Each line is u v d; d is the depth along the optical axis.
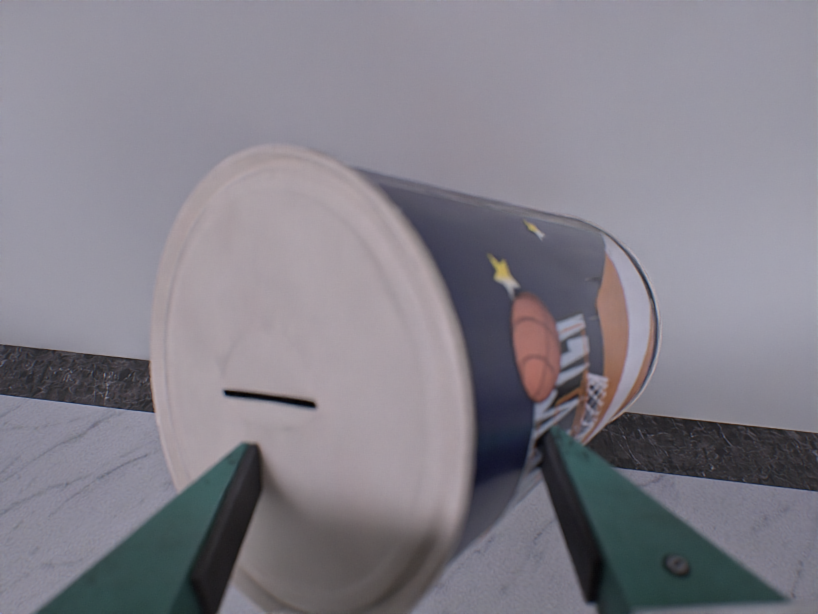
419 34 0.190
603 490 0.085
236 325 0.108
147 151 0.256
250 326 0.105
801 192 0.226
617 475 0.088
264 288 0.101
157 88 0.225
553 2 0.175
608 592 0.073
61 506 0.390
